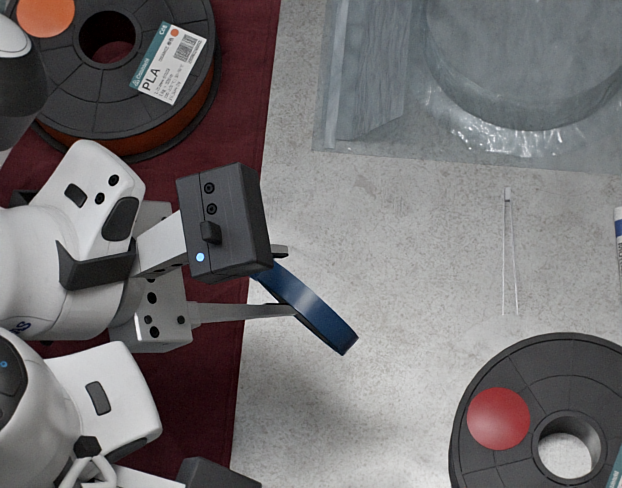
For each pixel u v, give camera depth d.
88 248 1.124
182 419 1.558
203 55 1.593
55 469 1.016
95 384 1.060
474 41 1.662
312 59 1.662
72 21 1.606
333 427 1.552
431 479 1.536
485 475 1.469
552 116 1.637
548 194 1.613
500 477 1.467
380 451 1.545
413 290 1.589
